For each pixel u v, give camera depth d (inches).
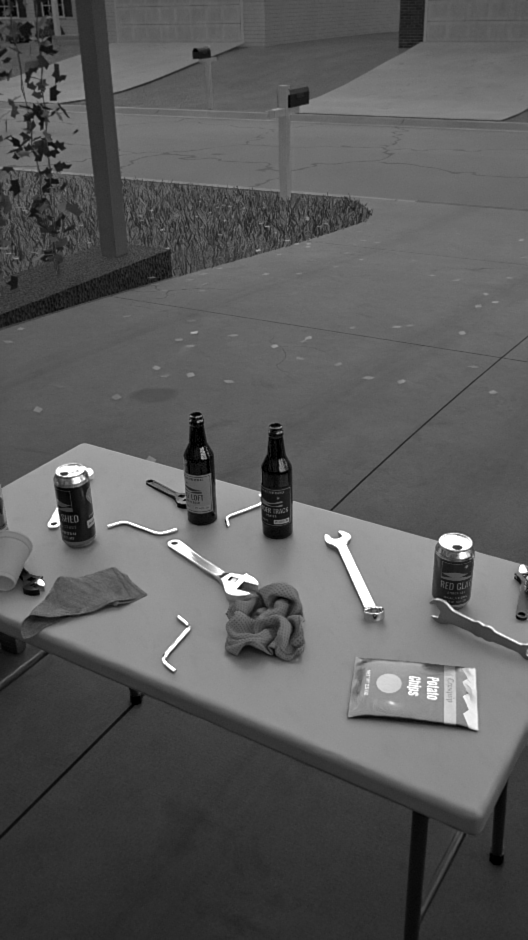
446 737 50.93
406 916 56.39
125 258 267.25
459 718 51.67
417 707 52.37
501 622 60.12
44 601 63.12
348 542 68.98
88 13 240.16
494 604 61.90
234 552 68.47
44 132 233.33
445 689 53.64
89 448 85.03
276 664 56.84
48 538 70.87
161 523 72.52
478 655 57.17
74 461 82.69
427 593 63.22
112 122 255.14
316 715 52.72
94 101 250.50
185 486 71.19
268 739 52.17
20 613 62.22
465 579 60.10
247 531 71.13
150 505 75.15
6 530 65.29
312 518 72.68
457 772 48.62
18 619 61.71
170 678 55.89
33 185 478.09
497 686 54.58
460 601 60.80
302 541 69.64
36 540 70.65
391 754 49.88
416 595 63.04
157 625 60.67
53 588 63.49
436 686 53.89
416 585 64.10
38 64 228.47
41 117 234.02
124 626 60.66
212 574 65.39
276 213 393.85
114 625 60.78
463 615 58.73
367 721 52.19
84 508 68.01
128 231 346.62
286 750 51.72
